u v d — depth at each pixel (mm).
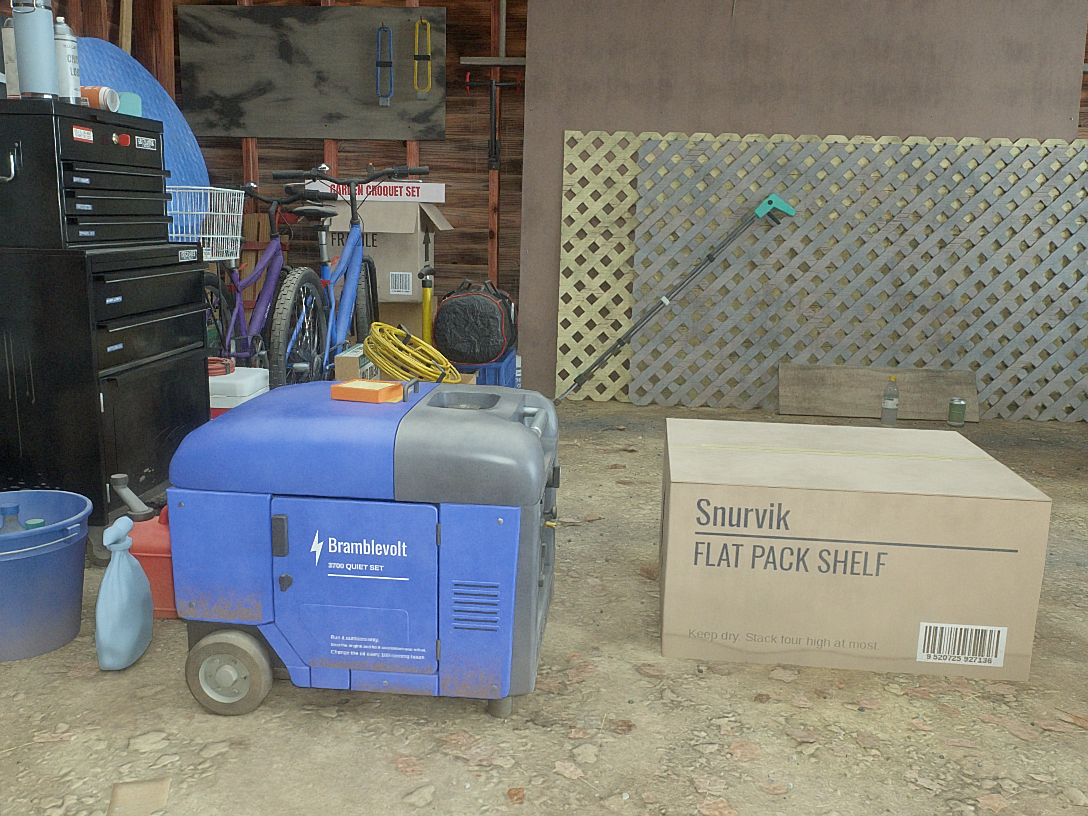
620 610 2156
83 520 1914
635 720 1690
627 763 1557
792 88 4348
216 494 1594
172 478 1608
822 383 4351
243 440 1574
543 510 1891
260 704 1715
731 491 1855
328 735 1617
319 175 3824
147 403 2442
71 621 1929
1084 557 2586
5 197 2193
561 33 4410
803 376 4368
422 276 3872
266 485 1580
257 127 4701
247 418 1608
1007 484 1889
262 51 4627
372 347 3244
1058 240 4281
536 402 1873
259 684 1645
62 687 1753
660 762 1561
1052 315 4295
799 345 4435
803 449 2132
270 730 1629
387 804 1435
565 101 4441
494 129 4570
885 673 1888
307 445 1562
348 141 4788
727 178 4383
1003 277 4304
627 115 4424
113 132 2397
